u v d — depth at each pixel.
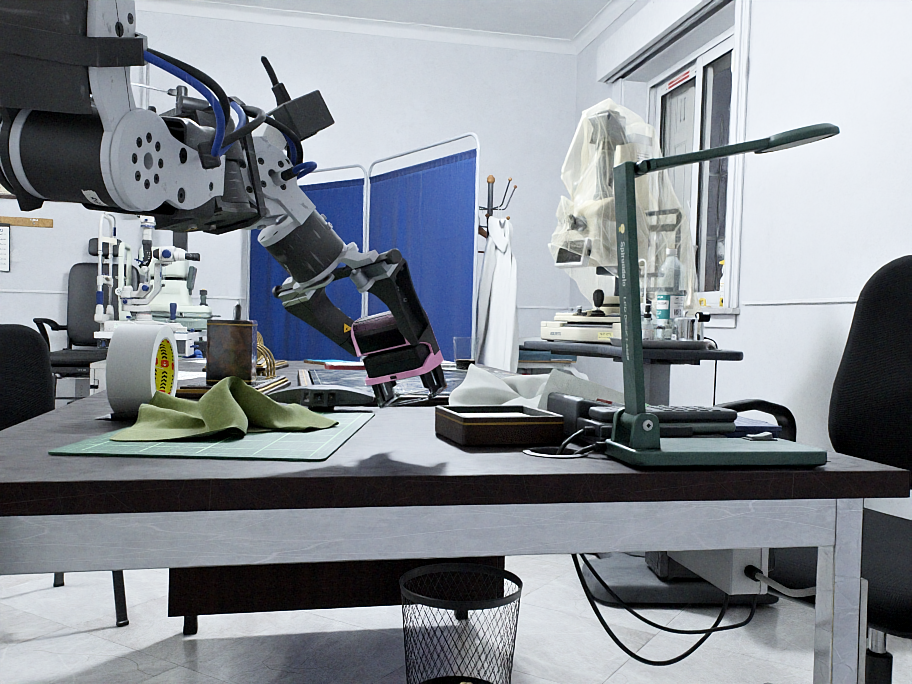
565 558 3.100
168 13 5.837
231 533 0.660
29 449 0.745
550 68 6.427
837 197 3.363
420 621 2.415
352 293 5.163
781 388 3.710
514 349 4.537
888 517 1.684
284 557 0.669
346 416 1.030
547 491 0.687
